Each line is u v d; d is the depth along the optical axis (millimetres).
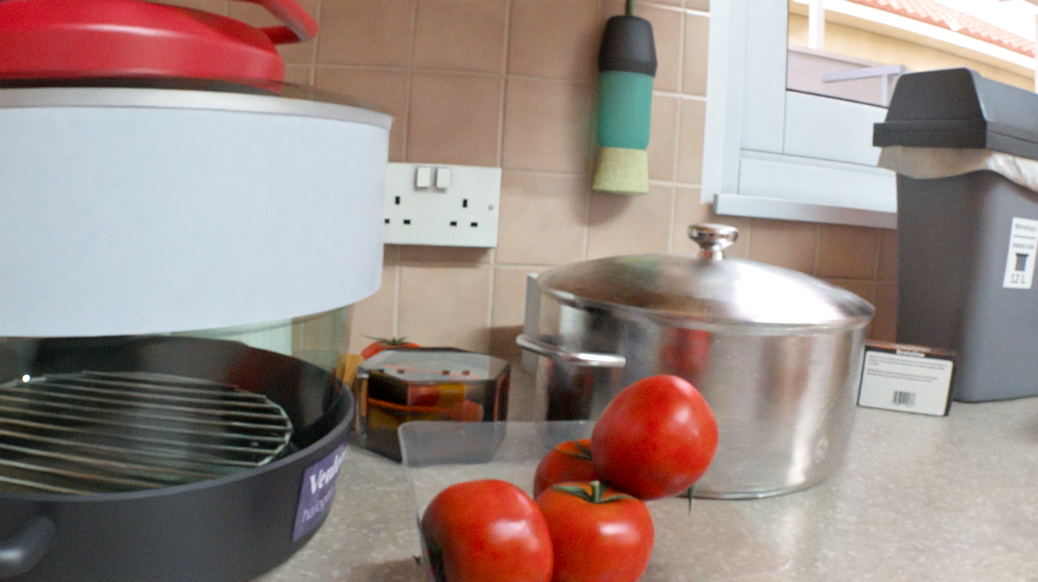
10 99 229
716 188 939
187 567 311
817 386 503
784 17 999
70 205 245
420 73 841
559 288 556
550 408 575
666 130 907
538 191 887
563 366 557
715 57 915
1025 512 463
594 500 376
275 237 305
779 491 512
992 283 728
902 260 848
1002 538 425
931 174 770
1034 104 741
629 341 511
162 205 265
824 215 950
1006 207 712
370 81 831
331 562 391
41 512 266
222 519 317
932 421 695
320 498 387
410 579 382
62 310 249
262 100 289
